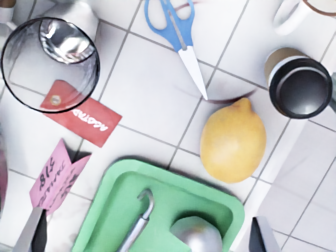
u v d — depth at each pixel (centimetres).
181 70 70.0
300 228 173.0
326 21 68.0
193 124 72.5
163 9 66.6
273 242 26.9
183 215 76.7
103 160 74.1
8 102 71.2
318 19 67.9
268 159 74.3
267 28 68.2
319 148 163.6
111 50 69.0
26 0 66.7
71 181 73.0
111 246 78.3
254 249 28.3
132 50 69.0
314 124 161.0
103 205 73.9
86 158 72.3
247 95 71.1
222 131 66.4
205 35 68.5
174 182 72.9
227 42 68.8
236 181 68.9
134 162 71.8
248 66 69.9
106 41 68.6
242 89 70.9
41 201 71.4
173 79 70.4
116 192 75.1
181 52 68.7
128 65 69.7
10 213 76.8
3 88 70.5
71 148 73.5
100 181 75.2
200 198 75.7
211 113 72.0
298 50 69.2
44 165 74.3
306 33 68.5
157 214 76.6
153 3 67.0
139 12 67.4
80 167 72.5
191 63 69.1
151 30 68.2
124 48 68.9
